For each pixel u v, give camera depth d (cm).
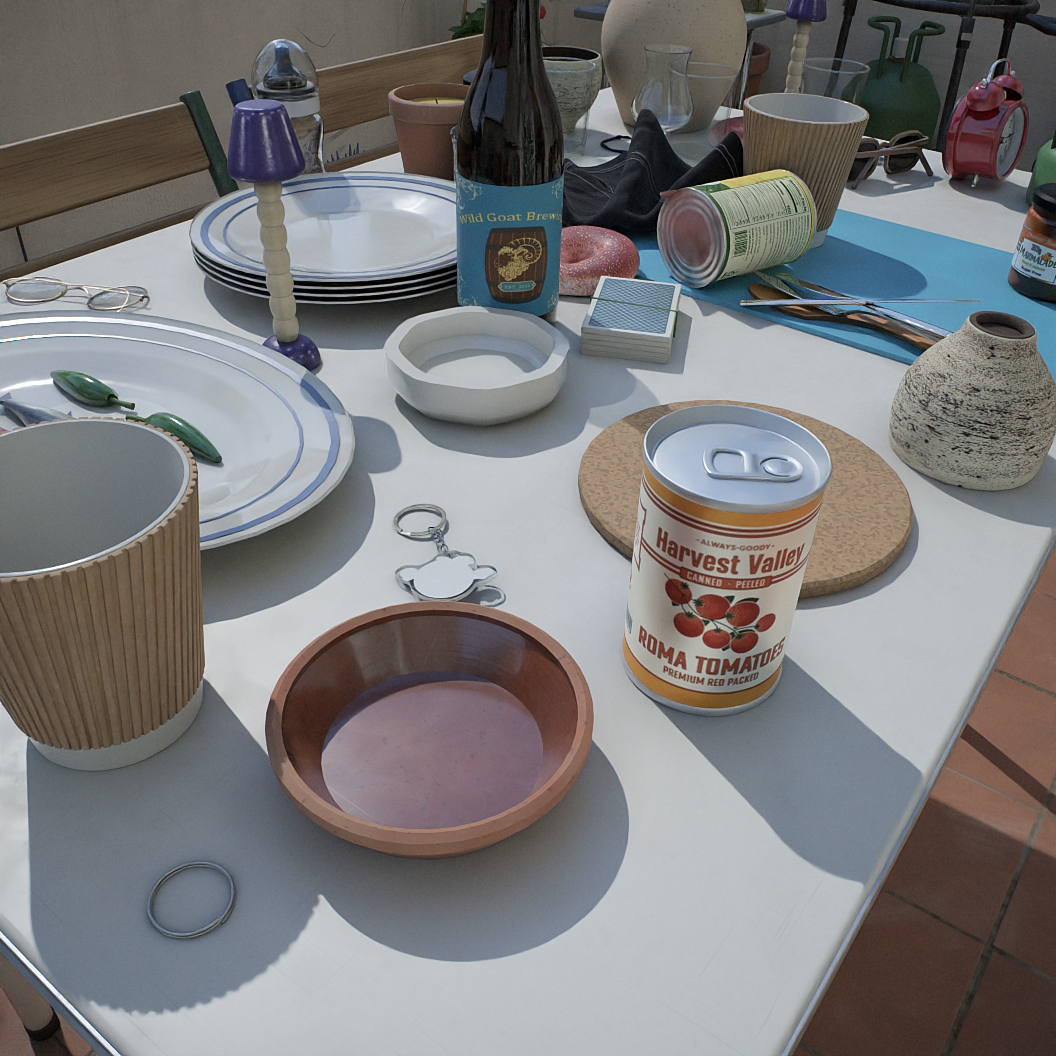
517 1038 30.8
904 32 301.4
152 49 193.7
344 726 40.0
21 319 65.3
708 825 37.6
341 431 54.9
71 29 179.0
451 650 42.6
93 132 85.8
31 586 31.2
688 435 40.3
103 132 86.4
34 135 181.3
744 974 32.7
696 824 37.6
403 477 55.9
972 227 93.1
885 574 50.2
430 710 40.8
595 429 60.7
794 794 38.9
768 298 75.5
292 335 64.7
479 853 36.3
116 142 87.4
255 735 40.5
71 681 34.6
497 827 33.4
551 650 40.4
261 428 57.0
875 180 103.8
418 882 35.2
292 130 57.7
